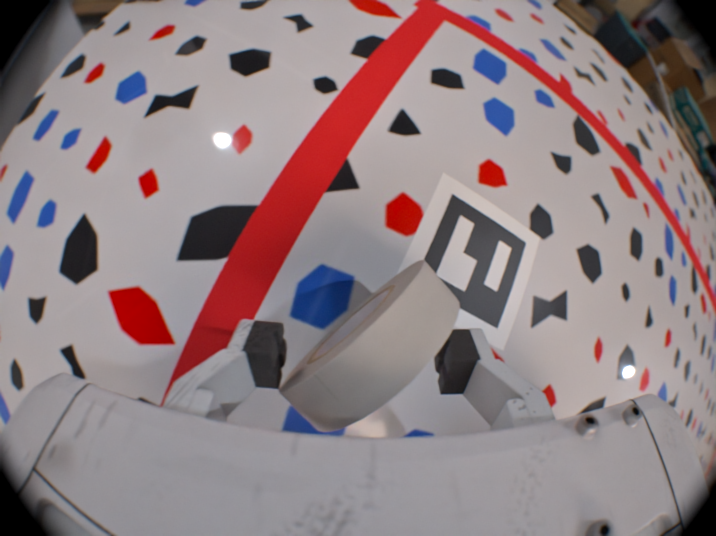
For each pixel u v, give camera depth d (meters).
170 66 0.152
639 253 0.201
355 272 0.154
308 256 0.152
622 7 1.750
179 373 0.132
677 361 0.203
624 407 0.056
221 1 0.167
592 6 1.896
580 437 0.051
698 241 0.247
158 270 0.137
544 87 0.206
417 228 0.163
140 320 0.131
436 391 0.153
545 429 0.056
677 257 0.221
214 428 0.054
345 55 0.174
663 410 0.051
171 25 0.156
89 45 0.140
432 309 0.088
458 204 0.170
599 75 0.239
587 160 0.201
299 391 0.084
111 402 0.053
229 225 0.147
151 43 0.152
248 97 0.158
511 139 0.186
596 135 0.211
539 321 0.170
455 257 0.165
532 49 0.215
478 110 0.184
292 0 0.176
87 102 0.137
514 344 0.164
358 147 0.164
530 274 0.173
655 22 1.045
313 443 0.055
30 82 0.260
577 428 0.053
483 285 0.165
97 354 0.123
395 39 0.183
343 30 0.177
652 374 0.190
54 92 0.130
